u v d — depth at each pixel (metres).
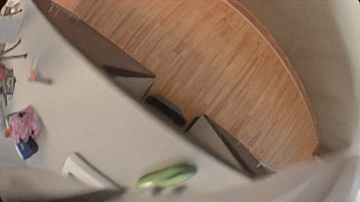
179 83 1.003
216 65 0.990
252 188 0.050
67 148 0.163
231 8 0.888
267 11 0.654
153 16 0.876
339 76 0.397
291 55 0.833
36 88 0.134
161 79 0.988
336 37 0.248
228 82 1.024
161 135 0.166
